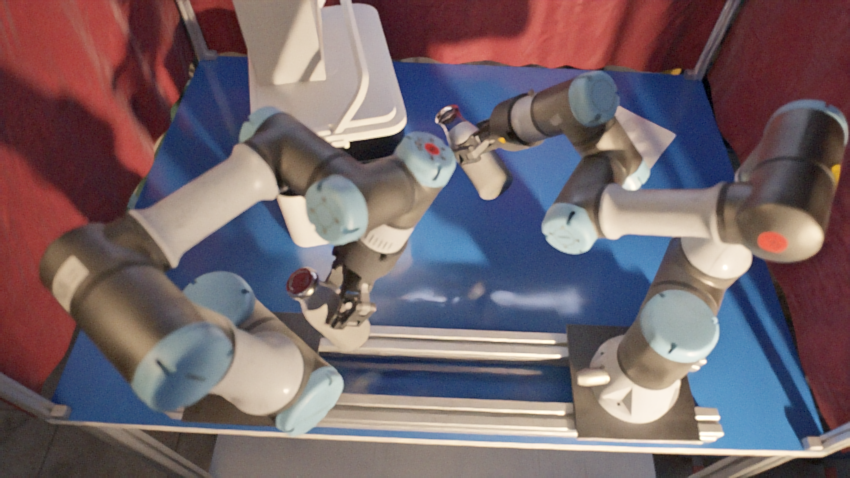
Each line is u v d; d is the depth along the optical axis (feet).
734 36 3.878
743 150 3.724
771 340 3.007
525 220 3.441
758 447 2.677
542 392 2.819
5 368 2.512
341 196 1.594
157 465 3.692
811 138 1.688
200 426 2.682
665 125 3.954
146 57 3.583
